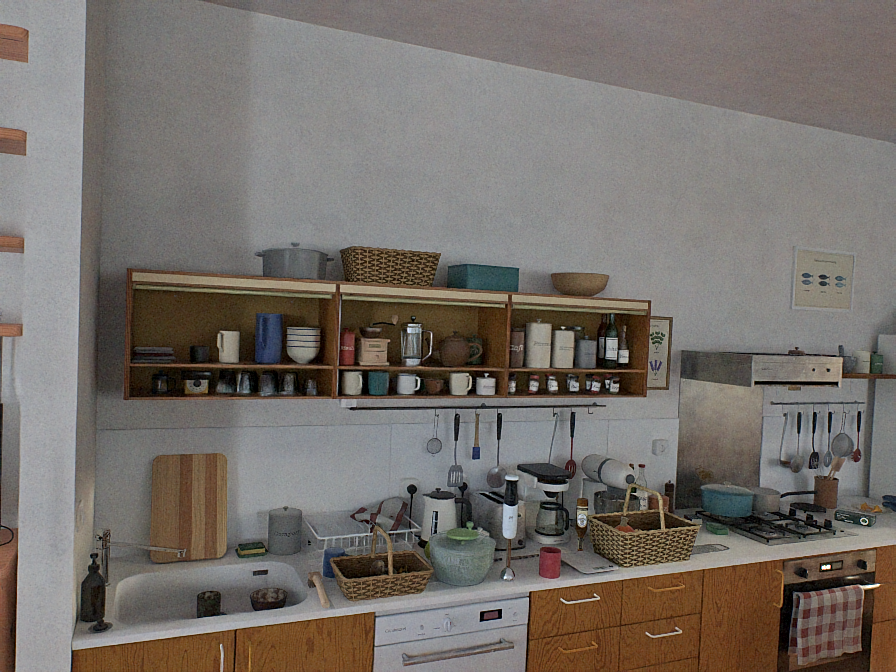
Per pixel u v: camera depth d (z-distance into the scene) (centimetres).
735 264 380.2
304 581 249.3
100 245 259.5
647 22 272.1
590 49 300.8
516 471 321.7
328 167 291.7
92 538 259.2
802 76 322.0
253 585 266.2
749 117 379.2
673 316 365.4
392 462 307.3
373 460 303.9
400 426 308.0
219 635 213.9
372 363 279.3
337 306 265.4
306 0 265.2
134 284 238.4
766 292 389.9
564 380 340.3
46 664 194.6
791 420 400.2
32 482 191.2
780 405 398.1
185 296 271.5
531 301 298.1
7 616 225.7
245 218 279.7
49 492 192.9
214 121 273.5
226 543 270.3
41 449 191.7
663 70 321.6
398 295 274.8
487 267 294.5
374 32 292.2
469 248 318.4
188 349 272.8
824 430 411.0
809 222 400.2
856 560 323.7
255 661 218.5
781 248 392.8
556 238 335.9
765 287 389.5
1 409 231.3
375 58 297.3
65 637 196.1
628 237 352.1
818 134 399.8
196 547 265.9
